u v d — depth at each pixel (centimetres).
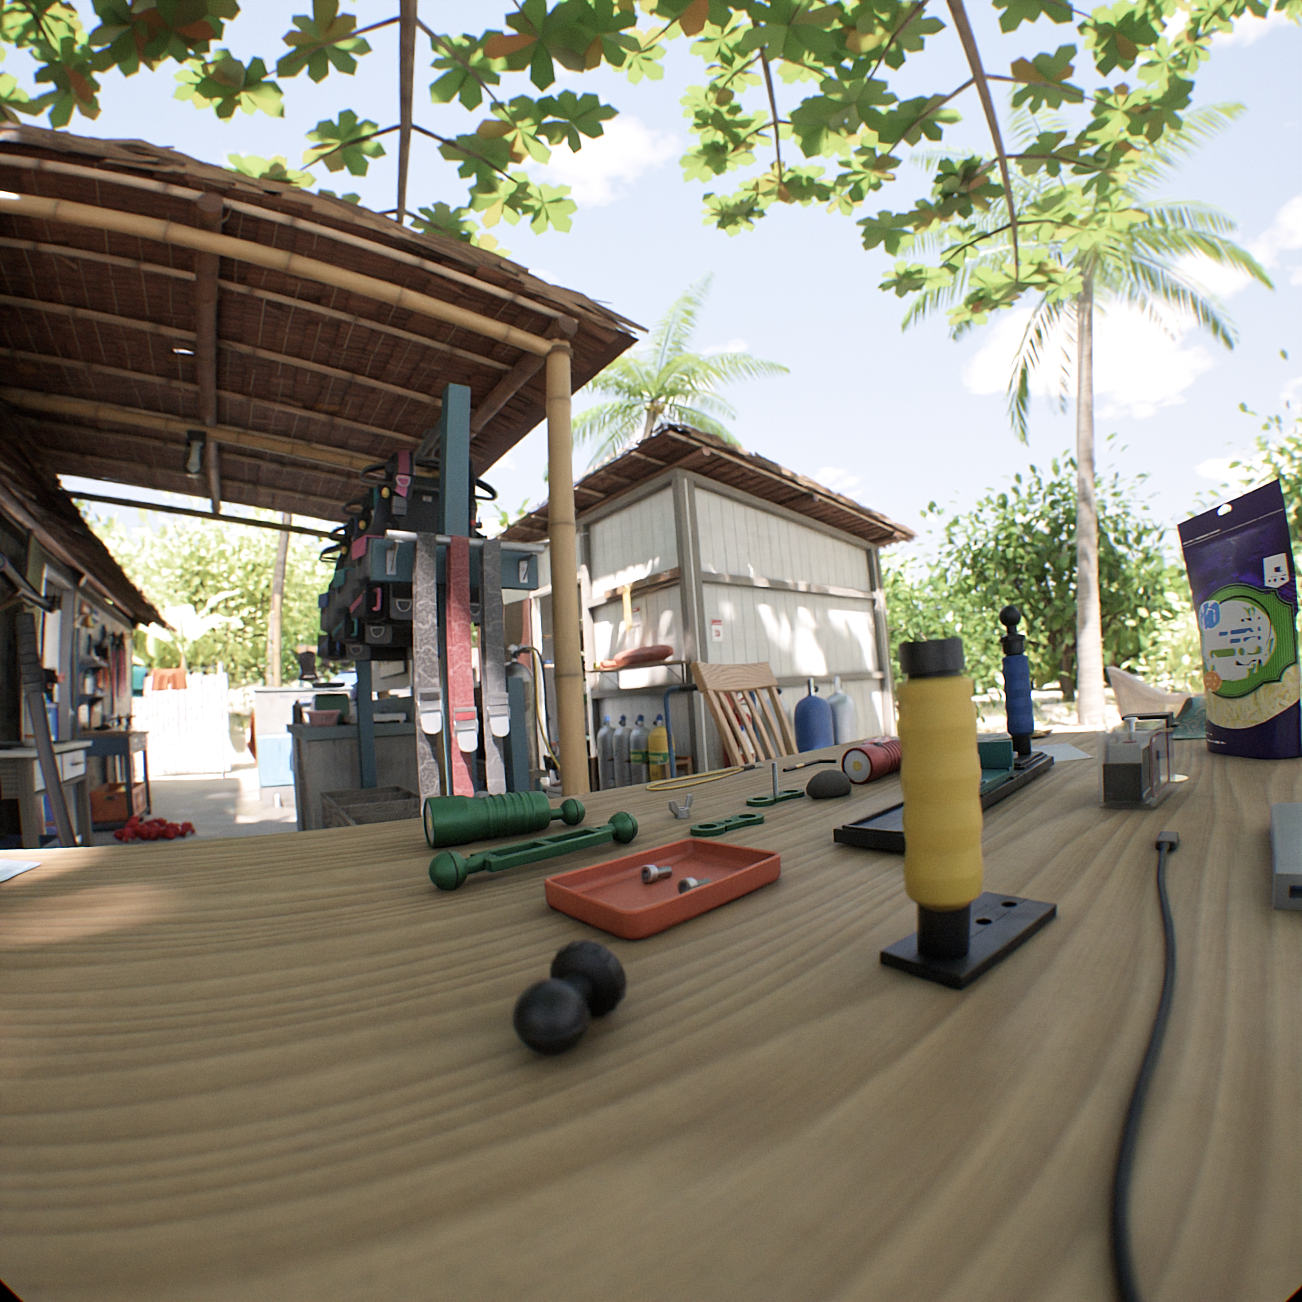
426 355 204.8
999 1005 15.9
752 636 455.3
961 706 19.5
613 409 1480.6
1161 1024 11.9
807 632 500.6
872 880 30.5
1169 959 15.0
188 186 110.7
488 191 313.6
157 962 19.7
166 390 205.3
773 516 491.1
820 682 493.6
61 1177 6.9
